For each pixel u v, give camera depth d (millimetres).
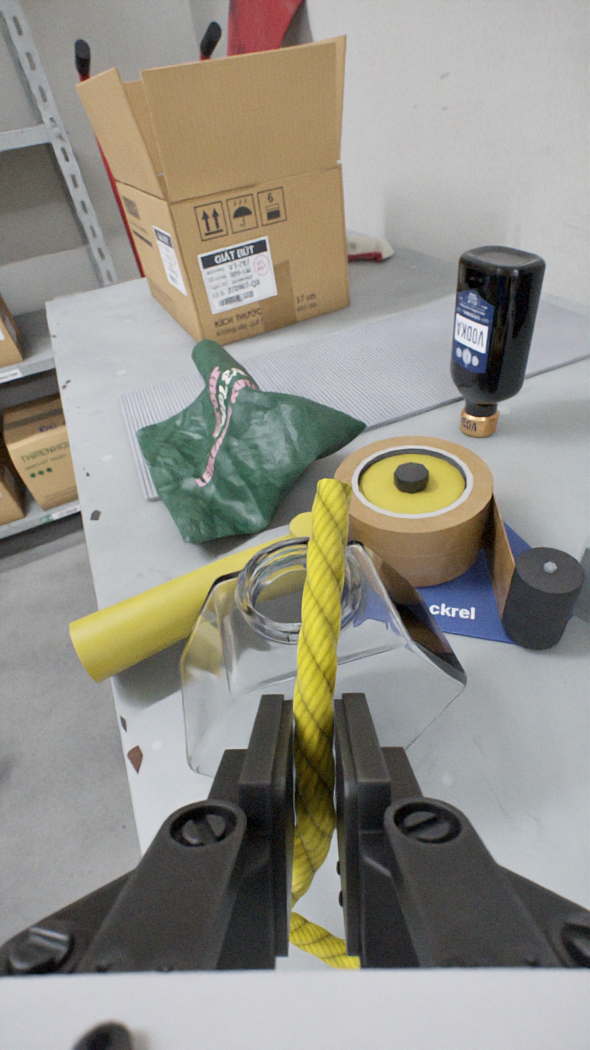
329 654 105
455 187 753
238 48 970
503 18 587
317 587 108
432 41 692
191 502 382
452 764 234
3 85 1339
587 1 502
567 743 235
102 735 1124
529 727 242
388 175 886
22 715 1187
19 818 1013
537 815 215
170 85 465
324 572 109
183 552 365
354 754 83
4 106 1363
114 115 539
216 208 552
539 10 547
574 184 584
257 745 87
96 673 261
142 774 249
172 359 633
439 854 62
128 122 501
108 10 1339
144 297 846
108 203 1585
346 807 77
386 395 489
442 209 796
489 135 665
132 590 343
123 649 264
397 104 800
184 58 1459
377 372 528
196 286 589
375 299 703
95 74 1401
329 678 105
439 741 243
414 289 714
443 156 752
